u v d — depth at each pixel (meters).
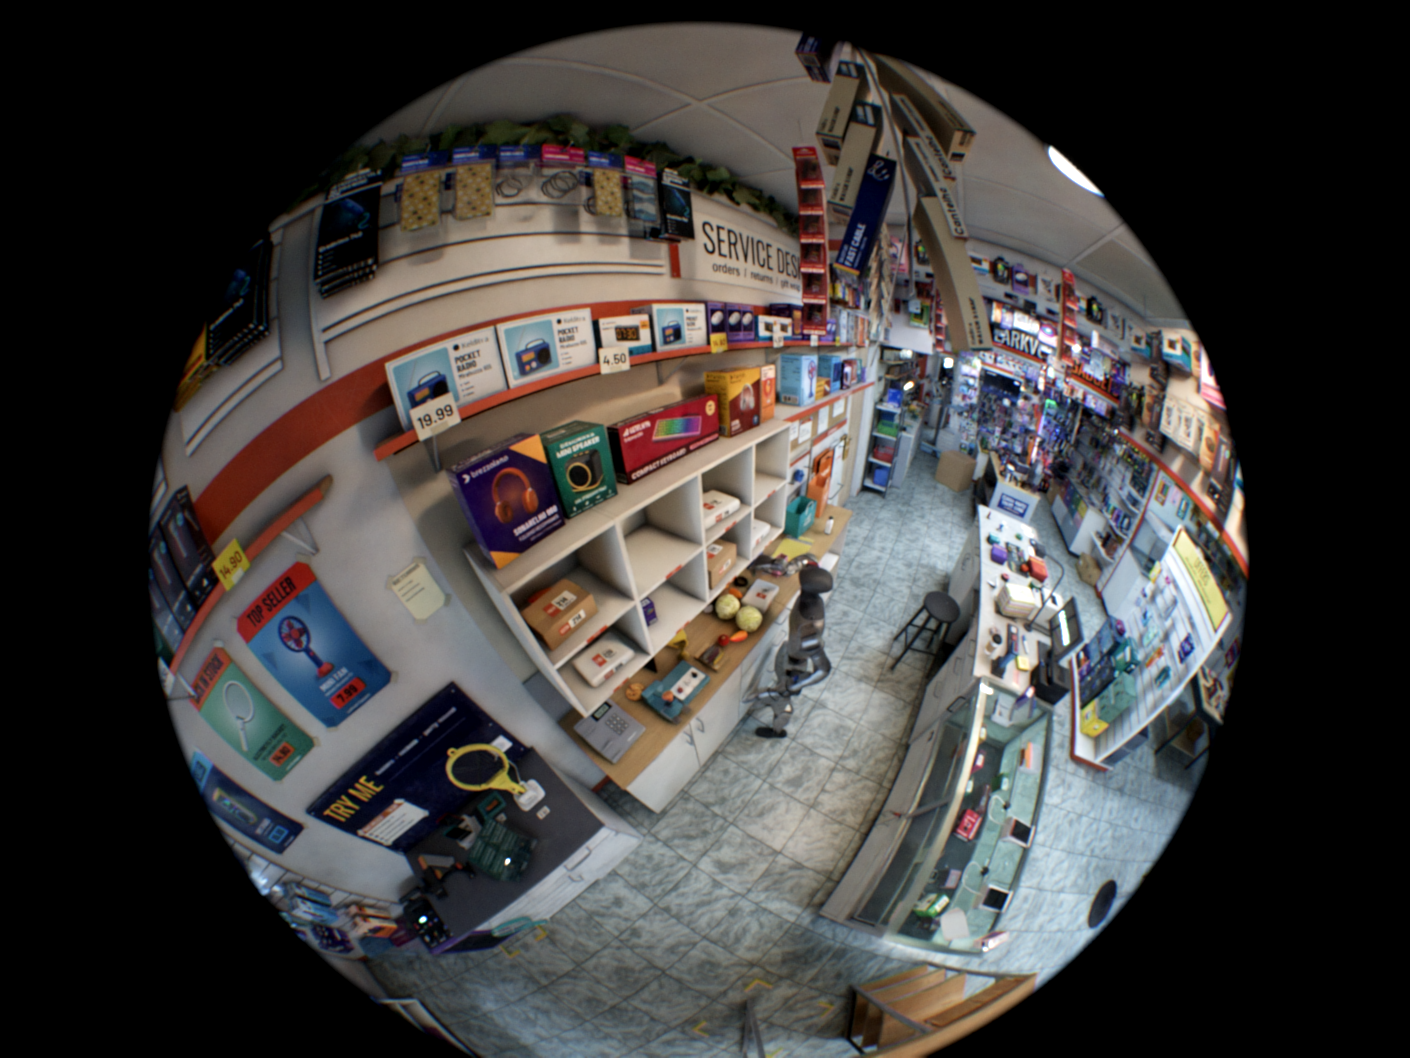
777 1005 0.521
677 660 1.433
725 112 0.262
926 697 1.818
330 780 0.413
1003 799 1.191
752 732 1.979
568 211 0.472
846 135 0.093
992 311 1.634
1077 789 0.906
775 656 1.797
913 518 3.778
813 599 1.268
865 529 3.639
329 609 0.438
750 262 1.045
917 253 0.919
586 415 0.861
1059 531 3.373
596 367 0.648
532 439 0.587
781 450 1.356
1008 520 2.087
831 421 2.437
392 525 0.542
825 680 2.224
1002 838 0.534
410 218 0.182
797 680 1.338
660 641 1.117
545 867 0.742
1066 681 0.832
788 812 1.536
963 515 3.797
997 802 1.195
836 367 1.733
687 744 1.364
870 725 1.896
